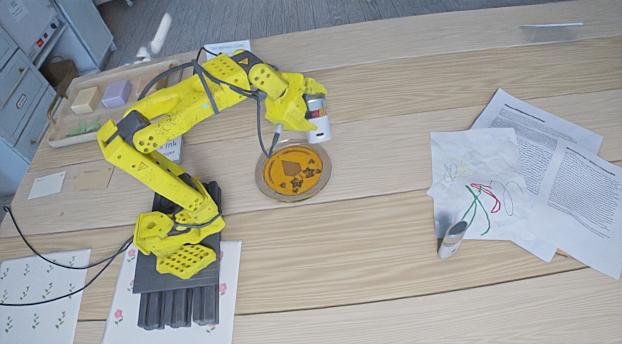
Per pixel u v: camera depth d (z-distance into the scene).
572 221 0.482
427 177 0.585
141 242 0.471
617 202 0.501
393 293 0.484
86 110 0.820
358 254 0.526
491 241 0.503
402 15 2.161
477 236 0.510
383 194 0.583
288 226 0.571
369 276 0.504
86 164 0.728
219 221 0.498
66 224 0.639
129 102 0.821
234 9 2.515
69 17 1.921
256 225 0.581
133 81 0.872
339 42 0.841
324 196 0.594
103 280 0.558
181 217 0.475
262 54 0.857
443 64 0.745
